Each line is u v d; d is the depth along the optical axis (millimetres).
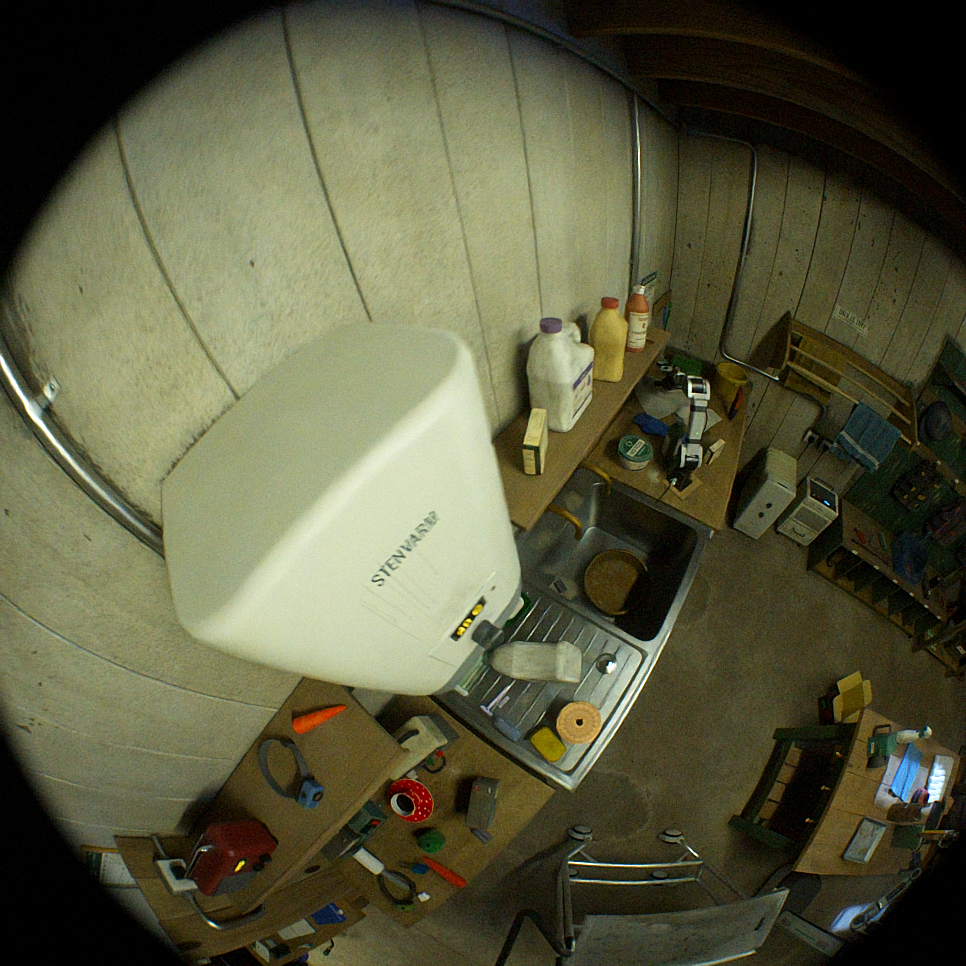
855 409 890
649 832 1025
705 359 1672
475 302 483
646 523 1271
